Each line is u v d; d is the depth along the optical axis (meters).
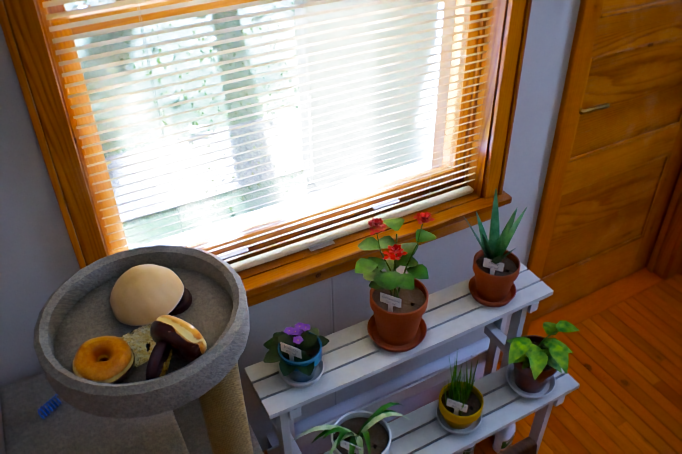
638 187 2.328
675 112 2.185
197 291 1.106
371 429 1.483
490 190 1.740
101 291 1.109
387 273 1.400
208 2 1.153
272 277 1.498
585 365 2.275
